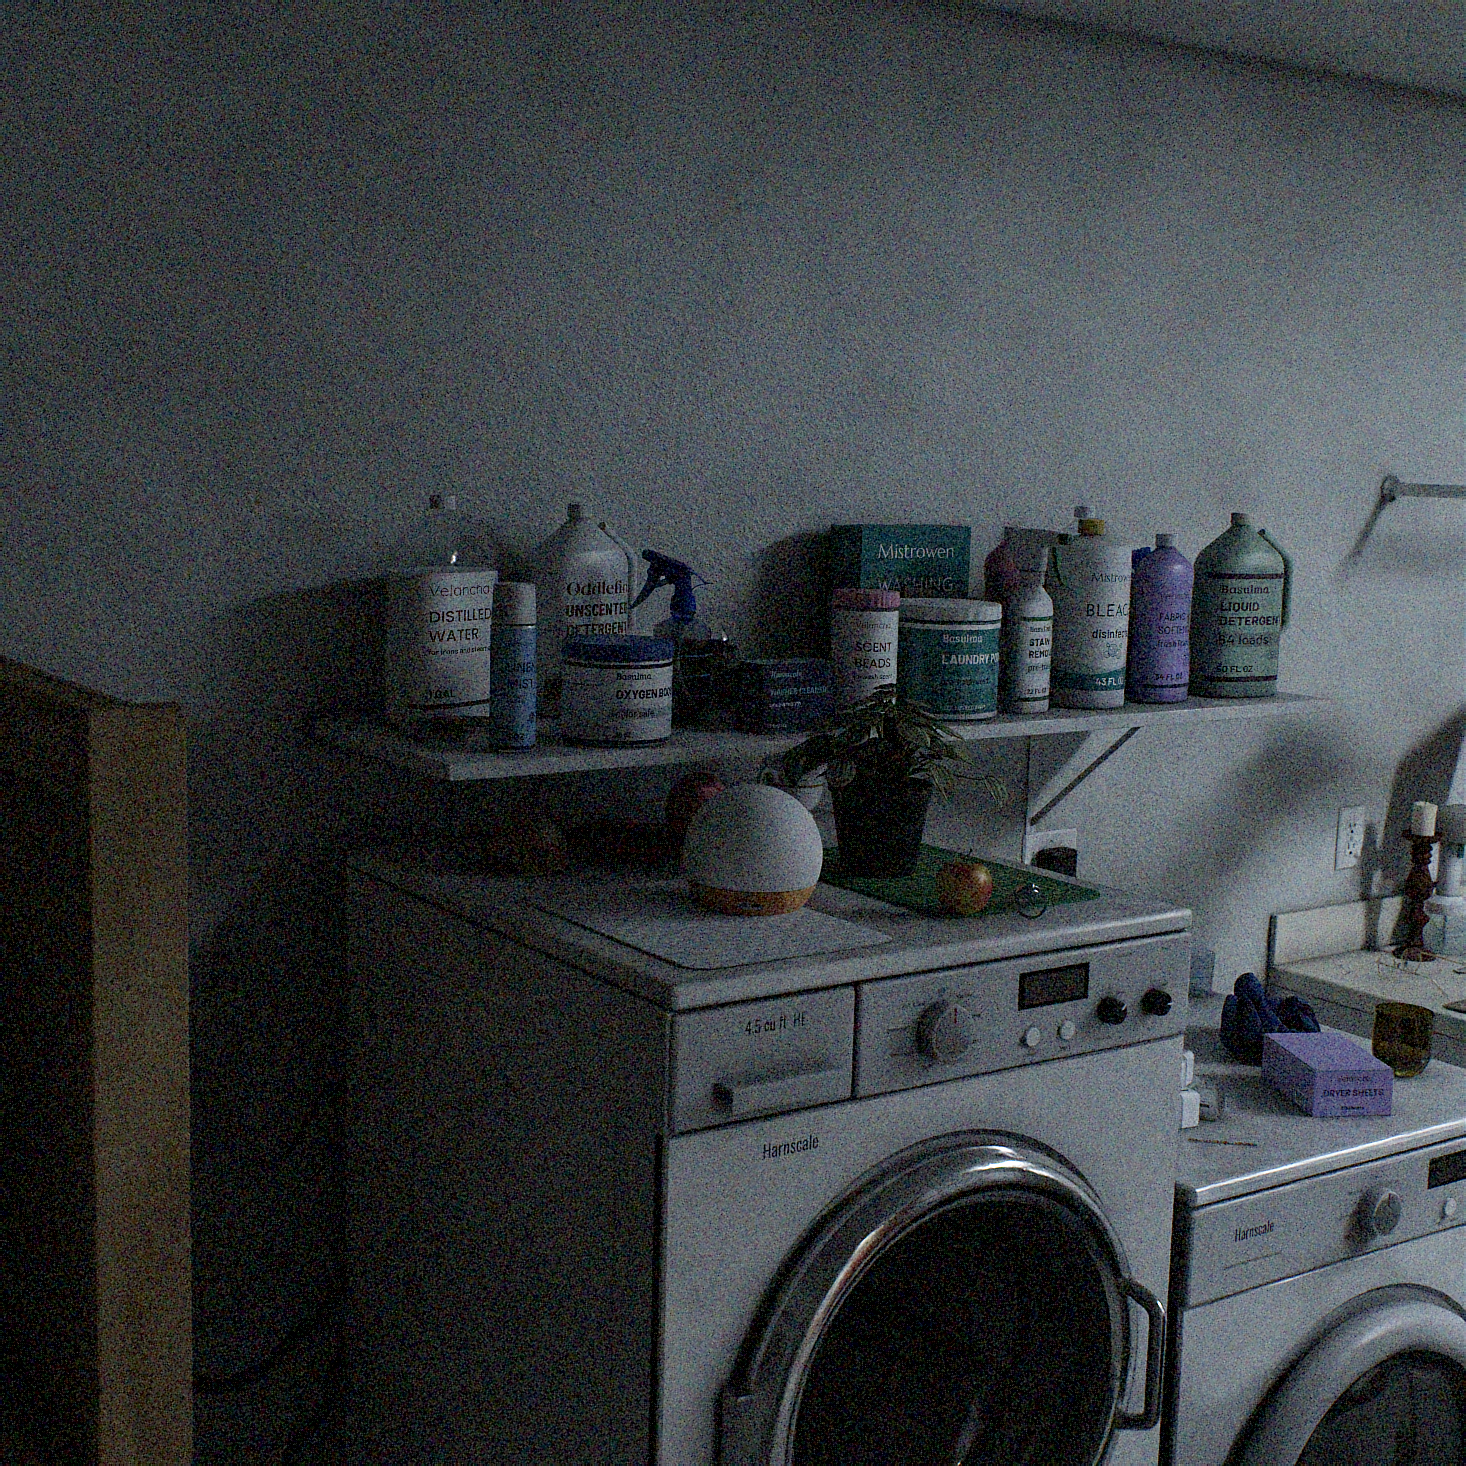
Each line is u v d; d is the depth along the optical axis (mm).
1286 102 3414
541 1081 2110
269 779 2555
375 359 2561
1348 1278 2533
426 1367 2378
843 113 2913
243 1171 2604
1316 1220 2476
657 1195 1936
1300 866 3689
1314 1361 2480
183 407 2432
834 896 2288
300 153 2473
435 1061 2312
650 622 2841
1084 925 2190
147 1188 1878
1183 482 3394
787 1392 1980
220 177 2422
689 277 2804
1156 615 2929
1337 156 3501
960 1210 2098
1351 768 3734
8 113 2278
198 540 2464
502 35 2601
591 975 2021
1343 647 3677
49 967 2061
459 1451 2316
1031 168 3122
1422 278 3667
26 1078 2153
